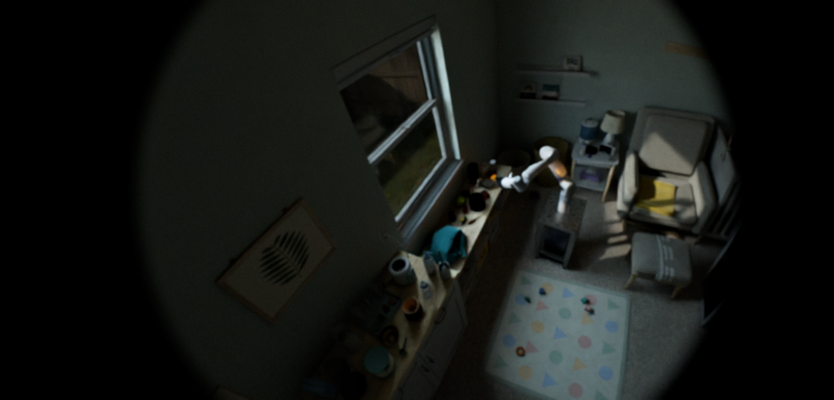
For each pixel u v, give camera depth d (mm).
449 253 1995
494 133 3282
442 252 1999
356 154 1390
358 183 1444
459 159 2545
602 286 2277
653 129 2355
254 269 1005
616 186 3083
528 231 2879
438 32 1821
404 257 1675
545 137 3188
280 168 1044
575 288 2315
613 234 2631
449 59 2011
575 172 3131
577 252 2578
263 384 1114
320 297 1357
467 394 1894
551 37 2509
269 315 1093
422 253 2179
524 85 2950
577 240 2675
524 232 2880
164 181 700
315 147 1169
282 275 1124
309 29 1016
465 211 2371
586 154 2735
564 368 1878
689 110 2266
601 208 2900
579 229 2502
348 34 1186
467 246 2145
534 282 2442
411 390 1491
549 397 1760
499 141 3527
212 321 888
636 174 2357
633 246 2126
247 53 839
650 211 2256
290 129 1048
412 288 1658
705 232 2171
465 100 2392
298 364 1290
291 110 1034
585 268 2439
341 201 1364
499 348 2089
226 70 795
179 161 730
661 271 1880
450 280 1649
